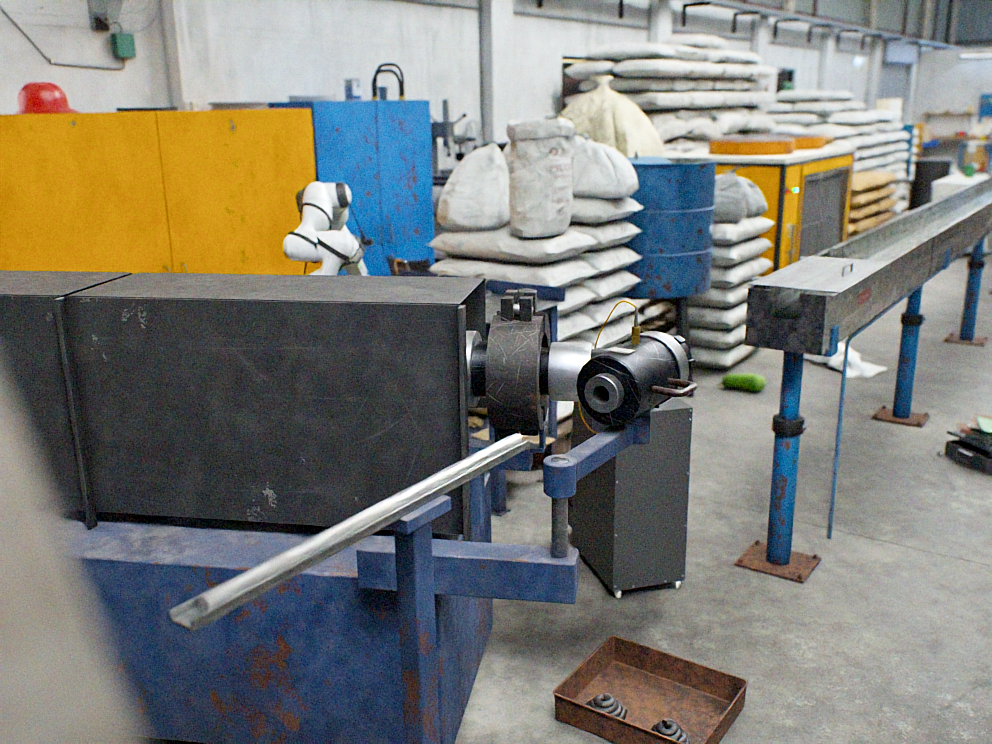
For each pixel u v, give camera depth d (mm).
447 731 2328
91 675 237
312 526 2487
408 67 6945
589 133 6364
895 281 3925
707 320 6021
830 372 6037
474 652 2660
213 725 2419
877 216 9758
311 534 2440
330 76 6321
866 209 9298
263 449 2364
